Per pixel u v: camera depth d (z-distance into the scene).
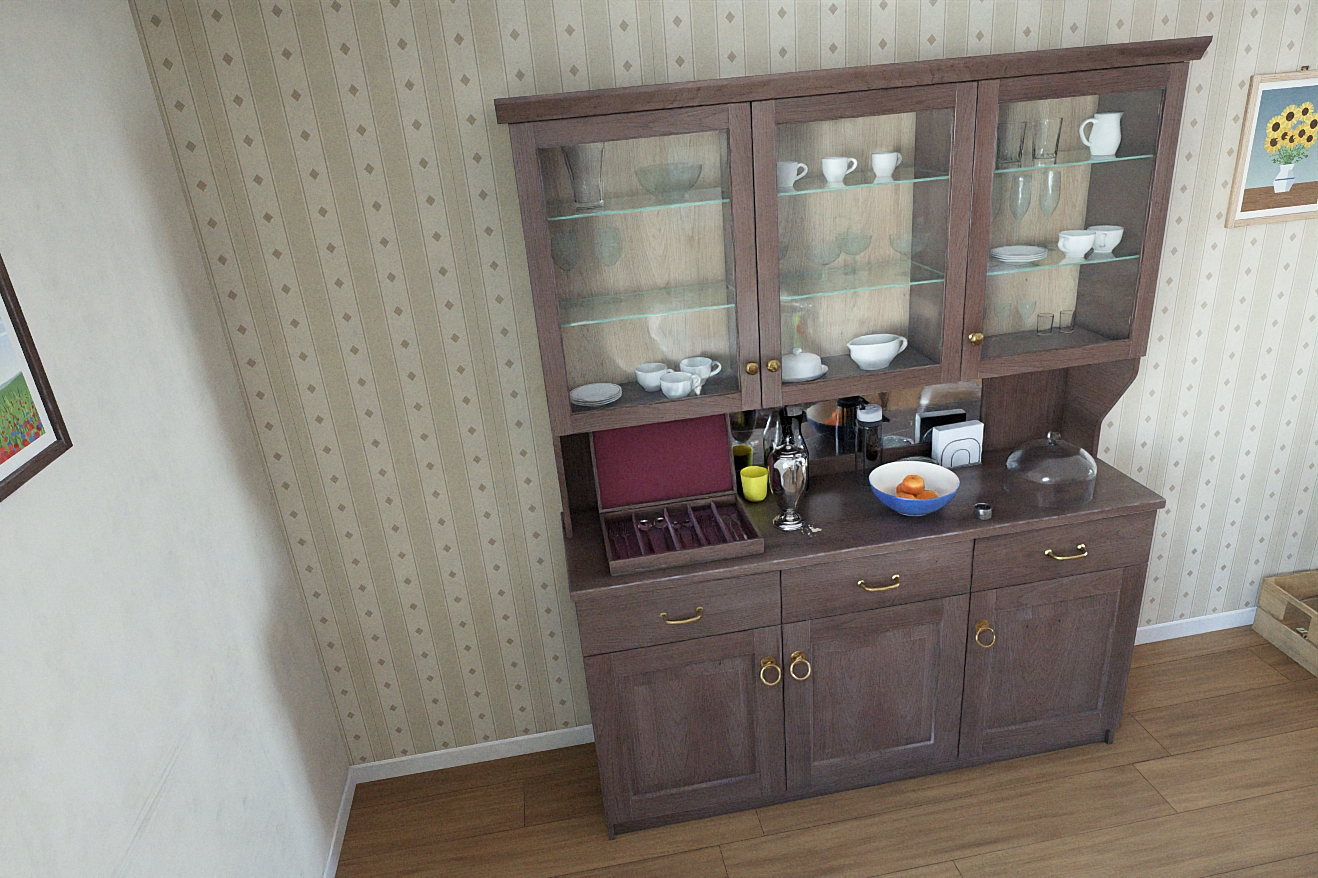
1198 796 2.374
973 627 2.297
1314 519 2.924
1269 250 2.499
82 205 1.531
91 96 1.617
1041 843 2.277
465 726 2.690
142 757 1.479
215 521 1.922
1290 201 2.443
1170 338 2.559
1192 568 2.920
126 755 1.430
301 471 2.290
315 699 2.440
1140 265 2.111
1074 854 2.237
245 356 2.152
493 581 2.509
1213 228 2.443
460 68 1.982
